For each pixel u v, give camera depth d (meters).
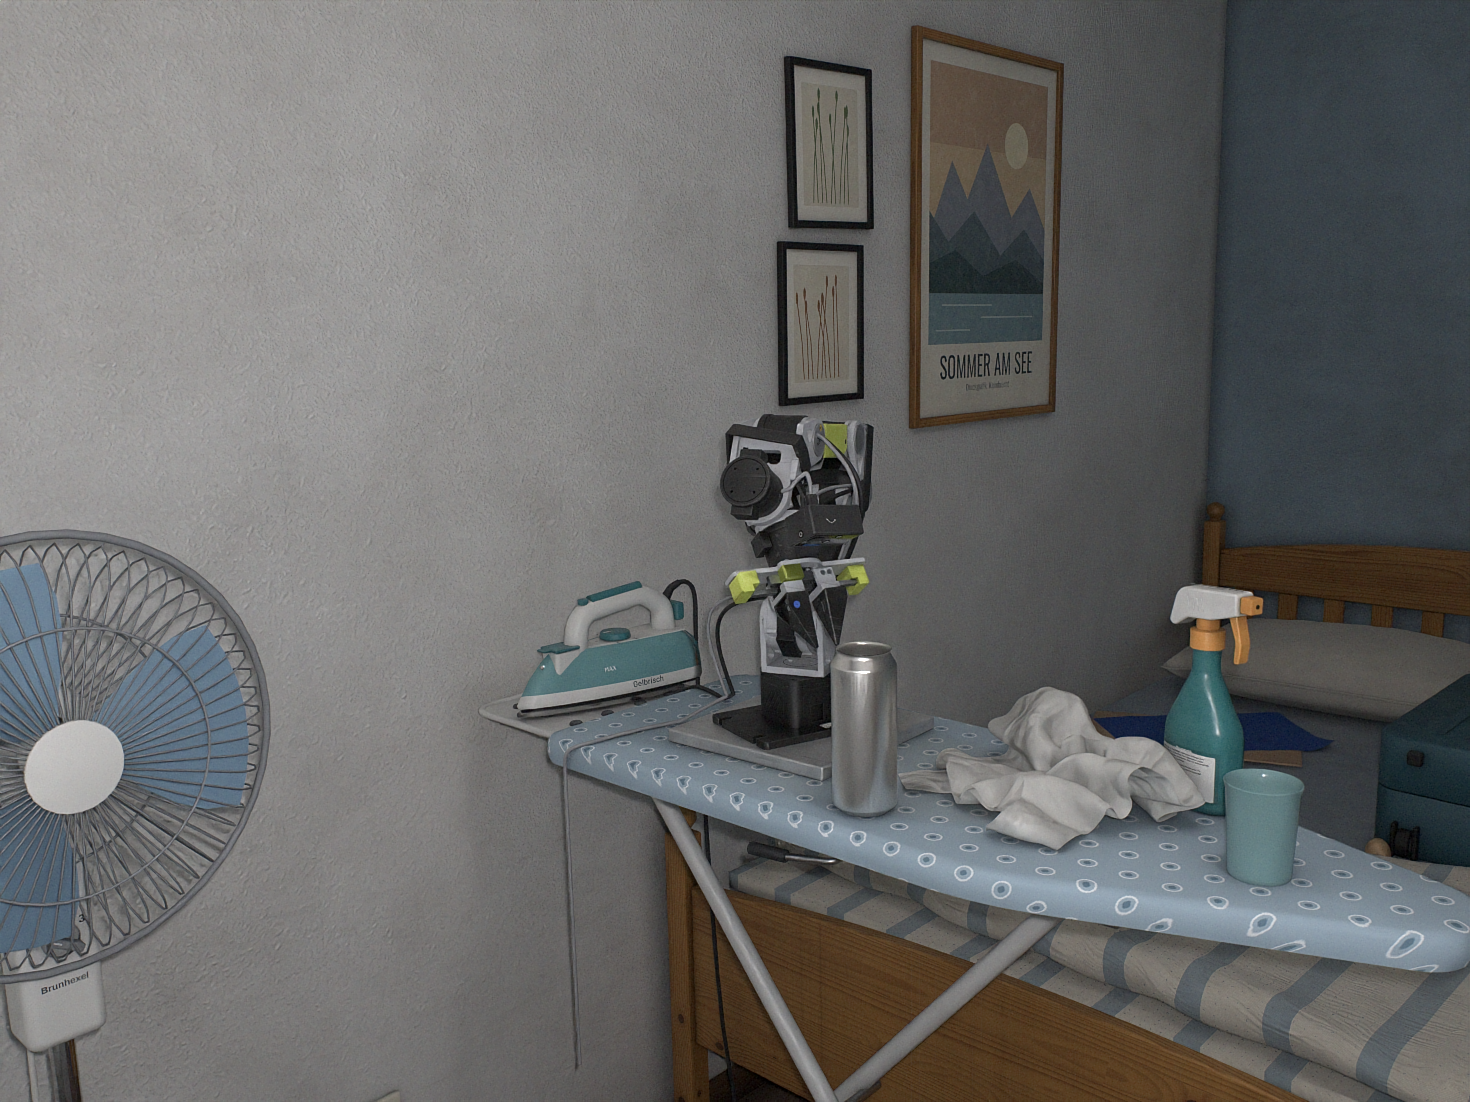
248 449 1.533
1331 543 3.330
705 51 2.003
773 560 1.390
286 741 1.609
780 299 2.178
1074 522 3.016
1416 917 1.054
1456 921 1.045
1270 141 3.287
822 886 2.072
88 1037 1.468
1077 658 3.097
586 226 1.869
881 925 1.935
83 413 1.394
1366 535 3.269
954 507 2.642
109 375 1.409
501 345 1.782
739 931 1.610
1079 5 2.790
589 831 1.998
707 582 2.132
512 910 1.902
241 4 1.471
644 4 1.904
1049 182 2.763
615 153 1.894
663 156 1.963
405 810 1.747
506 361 1.791
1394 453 3.195
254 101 1.494
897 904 2.003
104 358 1.403
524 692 1.707
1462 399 3.075
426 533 1.725
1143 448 3.234
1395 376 3.168
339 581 1.639
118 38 1.380
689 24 1.973
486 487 1.789
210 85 1.455
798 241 2.207
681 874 2.071
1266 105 3.281
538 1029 1.964
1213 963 1.650
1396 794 2.176
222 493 1.515
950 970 1.739
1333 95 3.170
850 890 2.055
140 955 1.502
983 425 2.689
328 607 1.631
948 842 1.227
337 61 1.563
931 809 1.309
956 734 1.539
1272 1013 1.544
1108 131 2.939
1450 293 3.059
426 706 1.754
